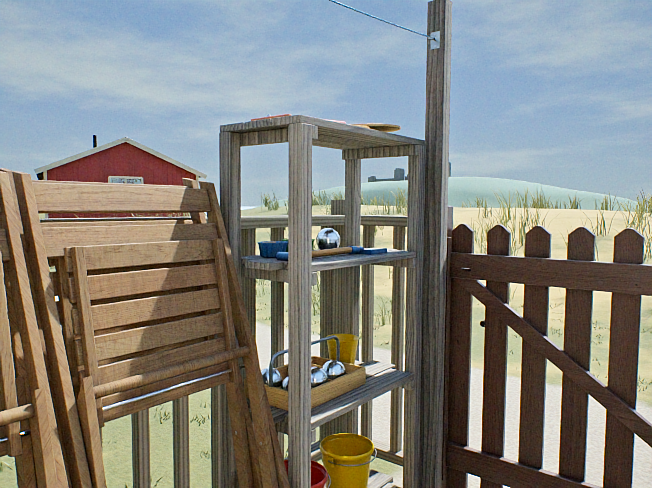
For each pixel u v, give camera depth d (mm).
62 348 960
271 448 1241
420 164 1623
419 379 1687
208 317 1228
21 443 882
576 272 1489
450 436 1782
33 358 920
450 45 1640
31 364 924
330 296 1919
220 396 1539
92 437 933
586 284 1475
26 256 1026
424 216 1682
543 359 1579
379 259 1477
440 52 1619
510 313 1613
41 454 870
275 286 1707
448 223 1724
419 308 1664
